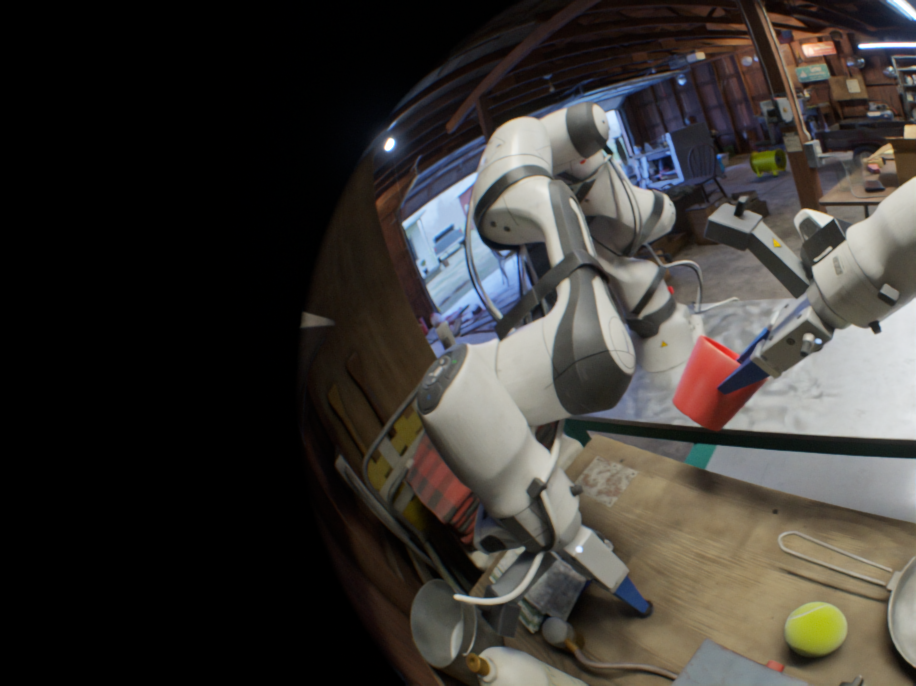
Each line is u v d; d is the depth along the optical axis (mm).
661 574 539
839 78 6130
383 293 929
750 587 497
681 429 837
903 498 1071
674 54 5280
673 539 581
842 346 887
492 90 2601
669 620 480
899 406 719
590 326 334
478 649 385
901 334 869
